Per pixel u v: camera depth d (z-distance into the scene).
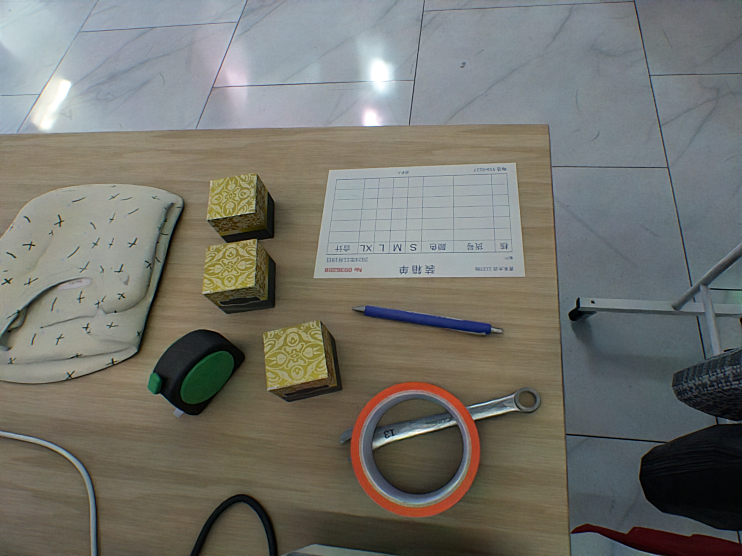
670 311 1.059
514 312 0.418
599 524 0.968
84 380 0.442
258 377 0.421
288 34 1.839
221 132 0.569
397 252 0.461
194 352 0.371
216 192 0.458
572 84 1.528
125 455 0.404
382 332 0.425
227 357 0.396
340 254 0.468
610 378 1.097
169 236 0.496
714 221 1.244
